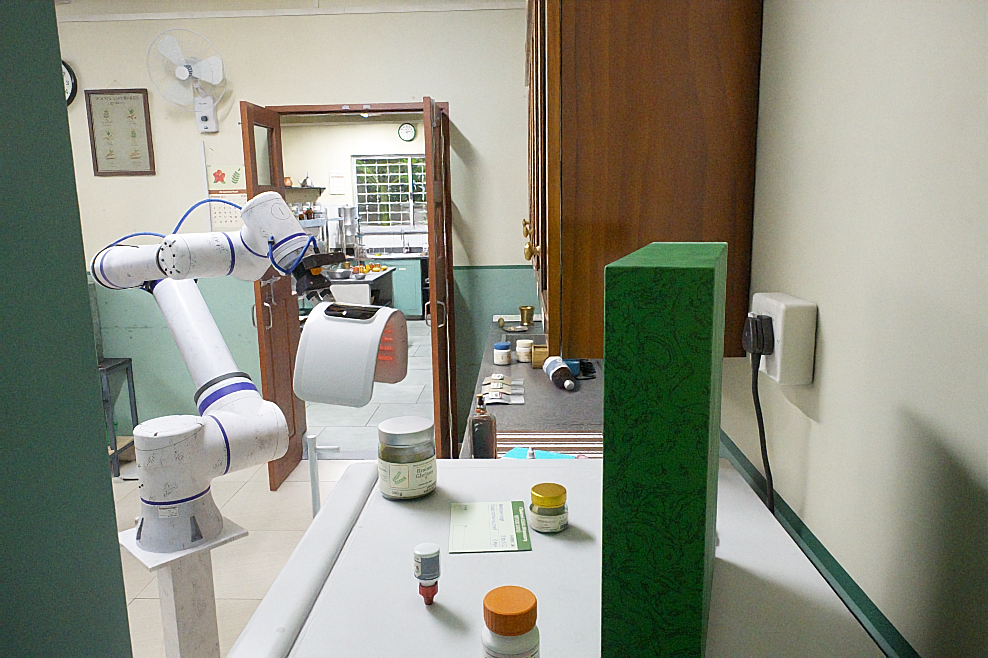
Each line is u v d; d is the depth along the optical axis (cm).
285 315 411.5
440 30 391.1
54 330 27.1
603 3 95.7
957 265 53.5
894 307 62.6
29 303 25.7
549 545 77.5
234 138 405.8
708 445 47.5
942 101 55.2
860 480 69.3
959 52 53.0
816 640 60.2
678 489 48.6
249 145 357.7
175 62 370.6
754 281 100.2
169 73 400.7
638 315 47.4
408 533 80.9
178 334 193.3
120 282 187.8
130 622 271.1
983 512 50.8
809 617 63.5
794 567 72.1
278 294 398.0
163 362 431.2
